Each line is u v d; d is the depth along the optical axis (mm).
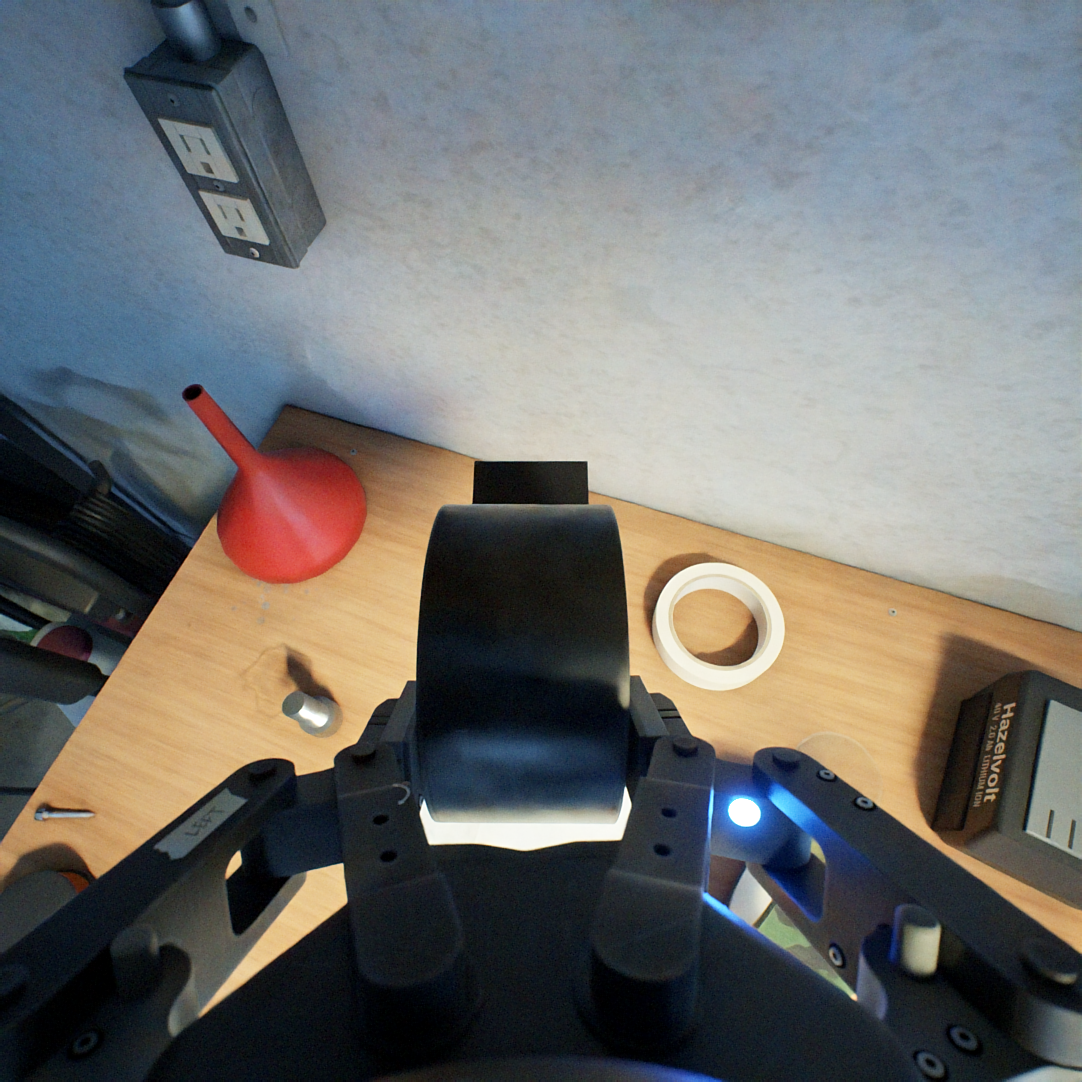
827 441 412
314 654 519
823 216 284
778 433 422
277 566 531
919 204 265
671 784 101
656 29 244
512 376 471
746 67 244
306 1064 62
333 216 391
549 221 339
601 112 278
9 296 656
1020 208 253
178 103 300
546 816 150
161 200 435
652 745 130
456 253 382
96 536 782
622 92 268
